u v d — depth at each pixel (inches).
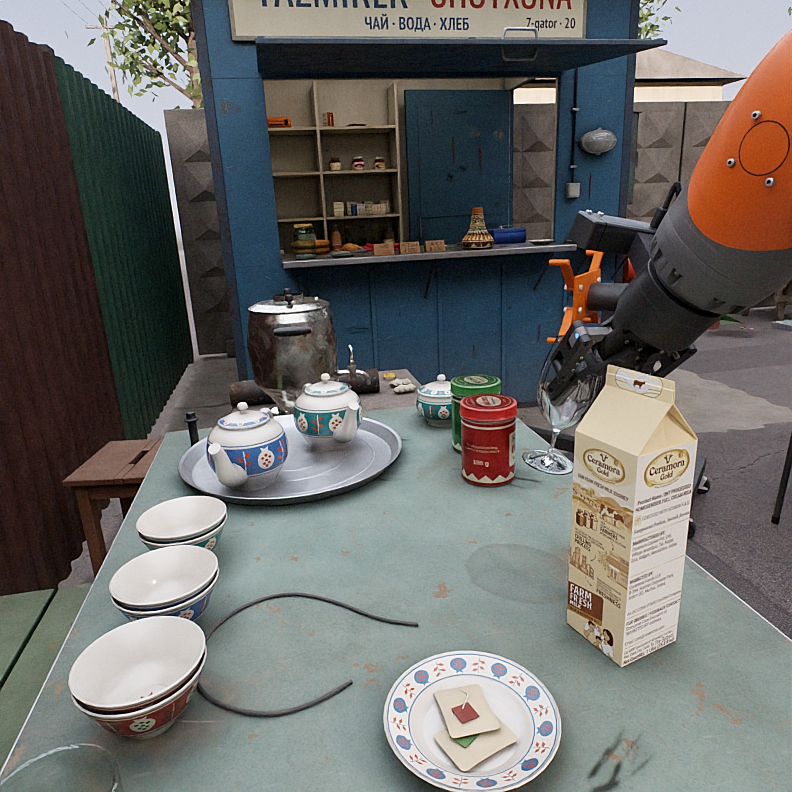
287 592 26.64
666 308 19.02
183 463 39.53
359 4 109.06
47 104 85.80
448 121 178.41
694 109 214.50
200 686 21.23
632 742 18.44
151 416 130.44
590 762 17.84
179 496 36.51
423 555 29.00
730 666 21.24
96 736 19.58
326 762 18.25
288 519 33.09
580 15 117.12
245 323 121.80
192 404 154.59
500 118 182.42
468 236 118.75
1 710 37.18
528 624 23.86
